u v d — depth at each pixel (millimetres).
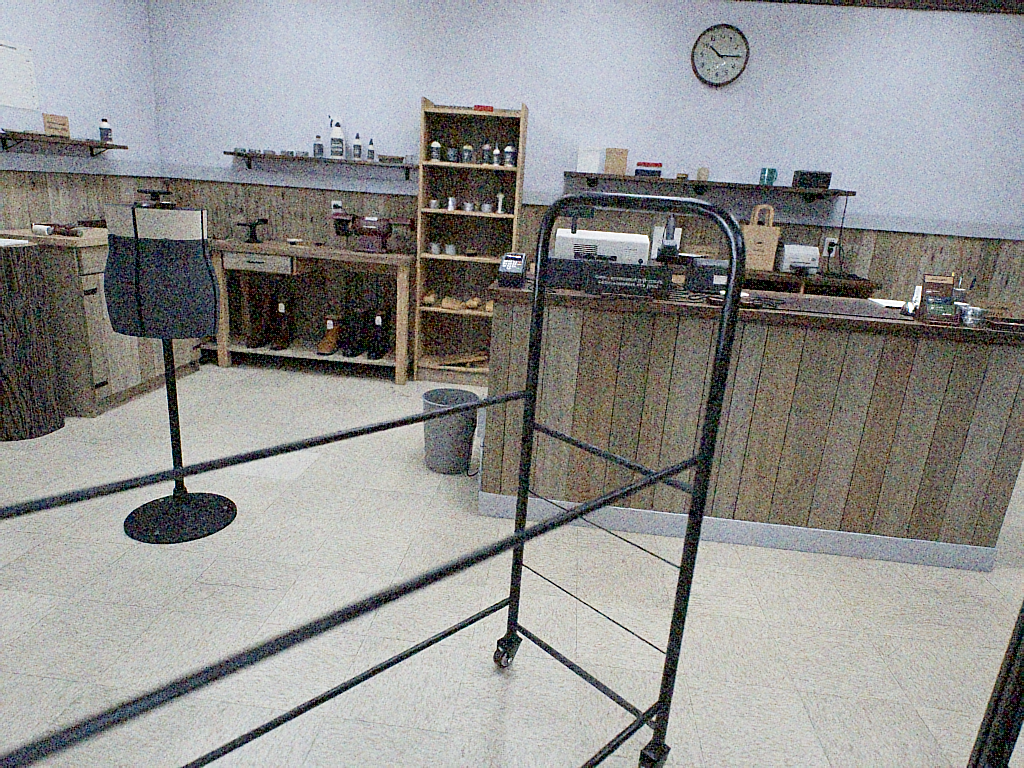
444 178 4209
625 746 1561
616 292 2314
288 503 2599
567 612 2046
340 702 1630
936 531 2446
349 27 4046
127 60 3995
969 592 2319
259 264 4077
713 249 4149
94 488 953
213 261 4120
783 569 2380
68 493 932
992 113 3824
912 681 1851
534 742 1553
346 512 2562
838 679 1837
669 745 1573
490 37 3981
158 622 1869
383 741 1526
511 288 2369
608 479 2520
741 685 1787
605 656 1862
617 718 1643
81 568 2090
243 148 4222
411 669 1758
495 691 1703
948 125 3864
